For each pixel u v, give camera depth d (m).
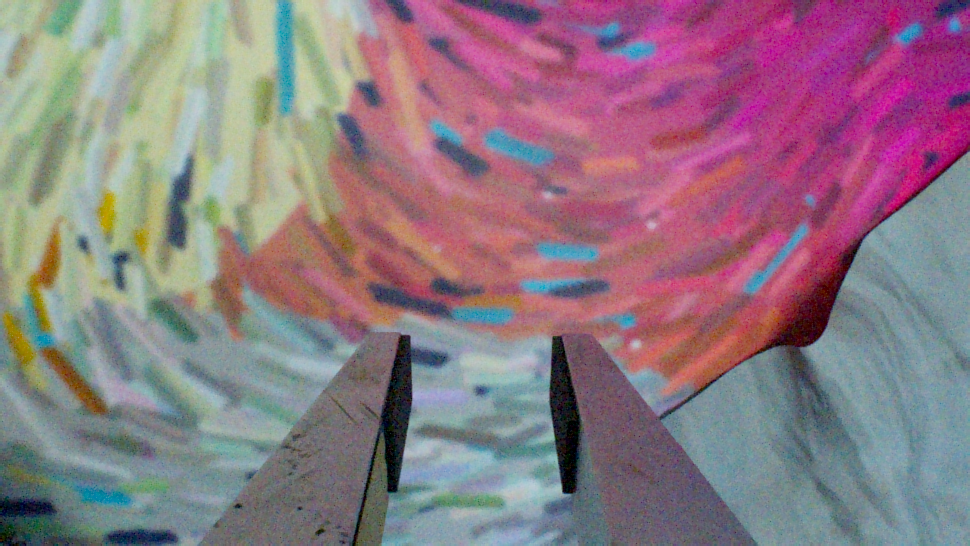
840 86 0.369
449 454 0.378
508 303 0.369
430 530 0.383
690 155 0.367
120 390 0.357
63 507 0.363
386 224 0.358
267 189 0.350
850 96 0.371
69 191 0.341
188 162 0.344
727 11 0.358
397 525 0.381
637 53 0.357
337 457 0.114
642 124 0.362
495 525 0.386
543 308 0.371
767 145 0.370
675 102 0.362
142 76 0.337
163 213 0.347
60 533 0.364
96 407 0.357
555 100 0.357
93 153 0.340
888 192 0.380
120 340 0.353
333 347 0.364
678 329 0.380
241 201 0.349
